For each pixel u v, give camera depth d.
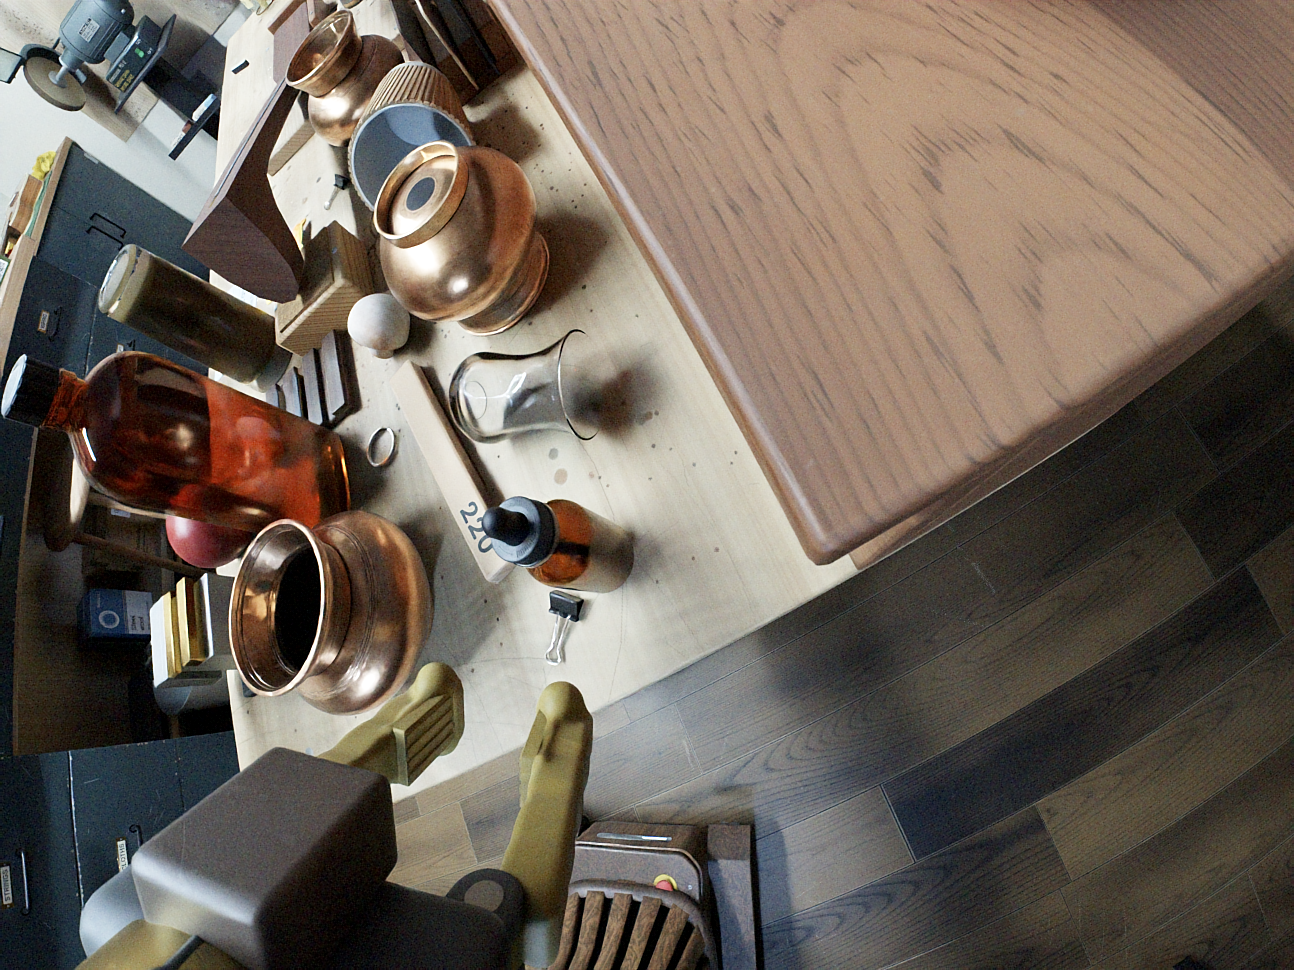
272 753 0.093
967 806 0.851
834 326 0.078
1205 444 0.808
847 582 1.026
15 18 1.232
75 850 0.826
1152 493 0.835
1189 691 0.741
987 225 0.072
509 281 0.304
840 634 1.009
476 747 0.292
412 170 0.298
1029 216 0.070
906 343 0.074
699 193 0.093
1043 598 0.879
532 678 0.289
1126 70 0.068
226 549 0.374
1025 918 0.765
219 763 1.205
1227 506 0.772
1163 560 0.805
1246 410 0.783
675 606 0.268
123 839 0.916
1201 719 0.722
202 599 0.326
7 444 1.016
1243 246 0.056
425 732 0.173
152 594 1.510
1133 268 0.063
